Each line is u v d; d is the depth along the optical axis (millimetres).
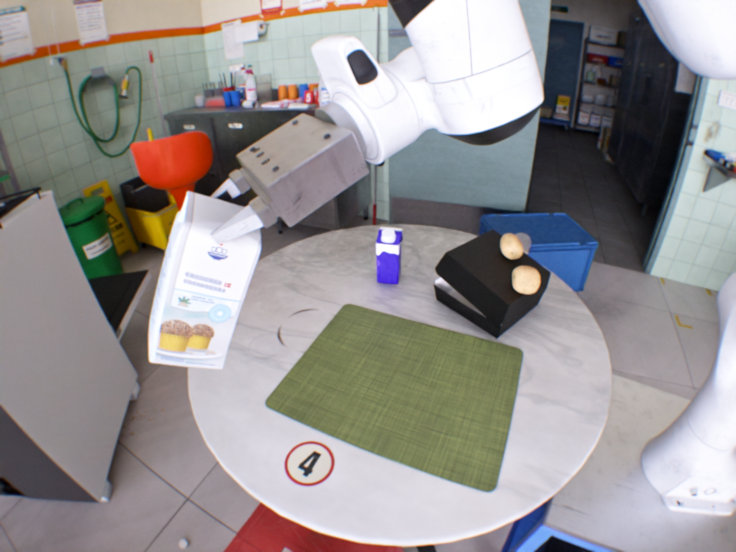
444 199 2340
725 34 172
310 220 2364
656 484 476
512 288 605
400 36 1864
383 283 773
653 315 1733
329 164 286
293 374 560
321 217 2313
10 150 1460
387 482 410
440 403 510
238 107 2285
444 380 546
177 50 2355
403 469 425
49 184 1752
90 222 1745
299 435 468
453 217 2388
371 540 351
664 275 2025
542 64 1730
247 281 325
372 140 325
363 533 355
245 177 331
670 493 448
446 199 2336
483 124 273
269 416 493
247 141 2294
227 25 2404
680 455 442
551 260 1812
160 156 1351
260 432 469
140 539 855
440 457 435
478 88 253
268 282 781
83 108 1774
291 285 771
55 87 1608
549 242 1787
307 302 721
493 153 2087
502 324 595
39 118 1575
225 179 2561
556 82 6268
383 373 562
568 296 718
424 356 591
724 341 391
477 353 592
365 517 372
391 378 553
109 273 1946
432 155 2206
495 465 420
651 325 1666
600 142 4962
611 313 1770
